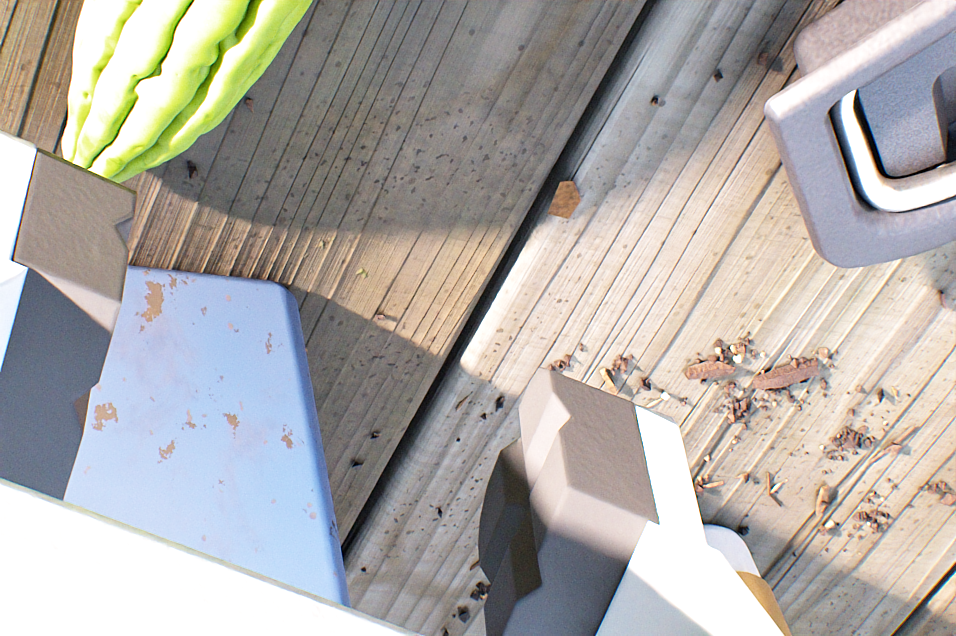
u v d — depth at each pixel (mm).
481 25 362
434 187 390
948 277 465
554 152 393
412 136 378
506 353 436
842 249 408
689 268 433
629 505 153
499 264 423
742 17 381
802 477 511
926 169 415
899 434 510
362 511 474
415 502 468
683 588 149
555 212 404
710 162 410
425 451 454
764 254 438
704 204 419
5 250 138
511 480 167
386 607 498
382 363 426
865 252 411
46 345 142
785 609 561
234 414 367
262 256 390
